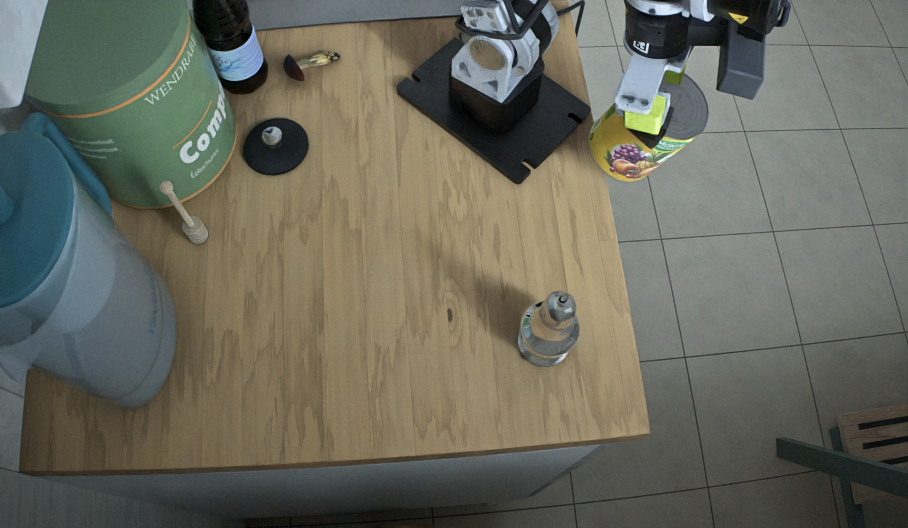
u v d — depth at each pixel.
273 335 0.689
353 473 0.743
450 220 0.741
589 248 0.732
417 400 0.669
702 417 1.567
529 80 0.730
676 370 1.608
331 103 0.793
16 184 0.475
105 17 0.587
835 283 1.699
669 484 1.509
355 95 0.798
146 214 0.737
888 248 1.740
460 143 0.776
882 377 1.607
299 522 1.463
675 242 1.731
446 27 0.839
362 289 0.710
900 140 1.873
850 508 1.284
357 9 0.844
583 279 0.719
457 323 0.698
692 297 1.677
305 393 0.669
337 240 0.729
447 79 0.797
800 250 1.731
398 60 0.818
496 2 0.611
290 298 0.704
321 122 0.784
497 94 0.708
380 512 1.476
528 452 0.695
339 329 0.693
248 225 0.734
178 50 0.591
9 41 0.130
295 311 0.699
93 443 0.643
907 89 1.946
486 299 0.709
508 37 0.627
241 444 0.648
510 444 0.655
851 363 1.619
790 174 1.815
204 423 0.654
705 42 0.546
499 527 1.470
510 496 1.278
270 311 0.699
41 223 0.465
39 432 0.644
